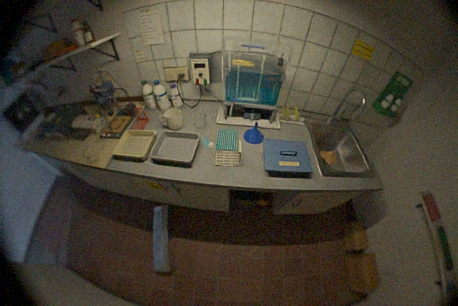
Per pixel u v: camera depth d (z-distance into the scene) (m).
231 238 1.235
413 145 0.741
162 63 0.738
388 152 1.010
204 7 0.495
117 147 0.643
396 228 0.784
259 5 0.486
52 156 0.580
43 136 0.673
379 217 1.003
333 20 0.485
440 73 0.426
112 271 0.851
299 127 0.893
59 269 0.553
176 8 0.485
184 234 1.210
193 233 1.227
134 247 1.048
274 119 0.910
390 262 0.721
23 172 0.691
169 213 1.221
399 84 0.652
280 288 0.965
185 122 0.841
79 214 1.086
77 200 1.176
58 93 0.756
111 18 0.453
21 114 0.508
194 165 0.669
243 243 1.214
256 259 1.129
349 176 0.687
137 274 0.901
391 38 0.456
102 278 0.776
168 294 0.851
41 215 0.882
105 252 0.941
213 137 0.783
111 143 0.702
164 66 0.755
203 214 1.352
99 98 0.605
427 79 0.542
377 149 1.153
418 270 0.449
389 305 0.509
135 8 0.445
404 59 0.511
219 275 1.019
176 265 1.025
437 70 0.443
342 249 1.168
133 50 0.639
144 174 0.604
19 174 0.632
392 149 0.964
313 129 0.965
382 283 0.700
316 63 0.701
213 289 0.937
